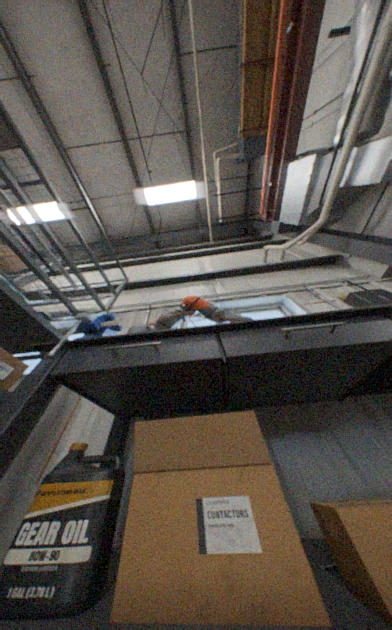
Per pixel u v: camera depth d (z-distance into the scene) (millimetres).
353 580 287
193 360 509
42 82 3728
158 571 293
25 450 984
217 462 395
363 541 272
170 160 4828
